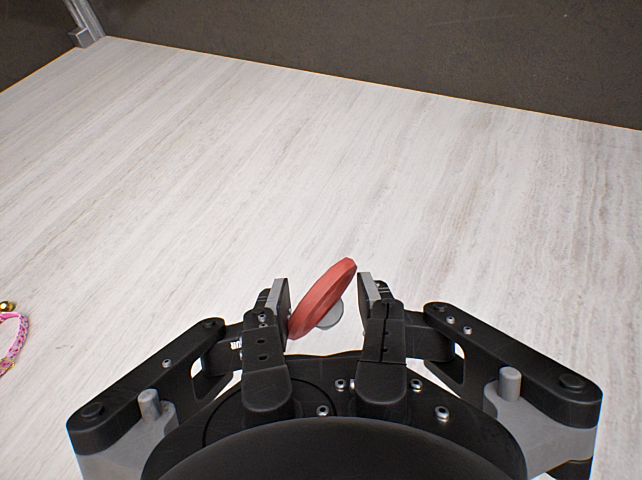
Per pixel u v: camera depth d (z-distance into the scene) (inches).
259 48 22.43
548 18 14.74
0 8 22.60
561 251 13.01
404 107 19.04
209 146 18.53
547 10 14.55
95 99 22.39
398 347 3.79
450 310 4.91
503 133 17.12
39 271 14.61
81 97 22.69
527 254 13.07
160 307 13.10
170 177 17.35
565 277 12.39
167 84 22.71
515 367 3.60
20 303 13.75
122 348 12.28
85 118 21.18
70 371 11.95
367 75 20.49
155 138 19.37
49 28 25.36
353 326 12.01
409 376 3.66
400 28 17.68
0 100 23.39
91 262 14.65
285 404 2.99
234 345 5.08
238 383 3.83
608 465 9.18
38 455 10.50
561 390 3.22
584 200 14.30
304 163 17.10
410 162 16.49
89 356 12.21
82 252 15.01
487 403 3.61
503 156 16.19
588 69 15.48
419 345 5.02
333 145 17.70
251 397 3.07
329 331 11.98
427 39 17.51
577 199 14.36
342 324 12.09
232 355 5.12
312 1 18.62
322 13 18.88
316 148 17.68
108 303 13.40
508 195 14.80
